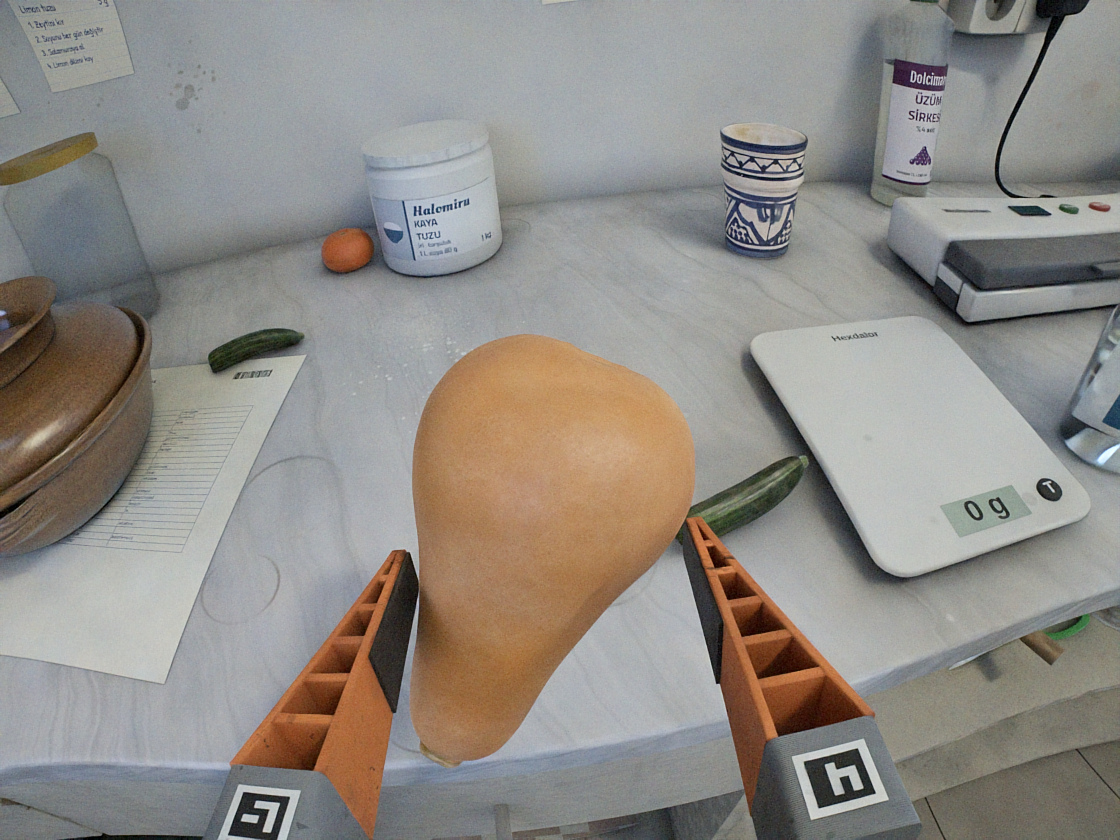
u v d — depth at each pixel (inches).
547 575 5.16
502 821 12.55
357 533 14.18
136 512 15.10
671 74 24.90
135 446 15.27
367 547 13.85
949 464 12.99
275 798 3.50
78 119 22.08
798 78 25.22
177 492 15.59
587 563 5.15
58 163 18.20
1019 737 32.60
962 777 31.51
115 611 12.59
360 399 18.00
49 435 12.24
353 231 23.91
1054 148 27.85
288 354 20.26
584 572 5.20
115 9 19.70
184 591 13.05
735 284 21.13
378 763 4.72
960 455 13.15
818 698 4.09
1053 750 31.63
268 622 12.41
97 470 13.68
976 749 32.65
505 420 5.08
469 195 21.73
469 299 21.75
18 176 17.67
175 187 25.09
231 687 11.19
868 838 2.76
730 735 10.75
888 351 16.45
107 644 11.87
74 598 12.87
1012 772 34.11
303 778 3.68
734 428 15.73
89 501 13.80
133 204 25.13
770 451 14.99
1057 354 16.79
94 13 19.64
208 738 10.27
